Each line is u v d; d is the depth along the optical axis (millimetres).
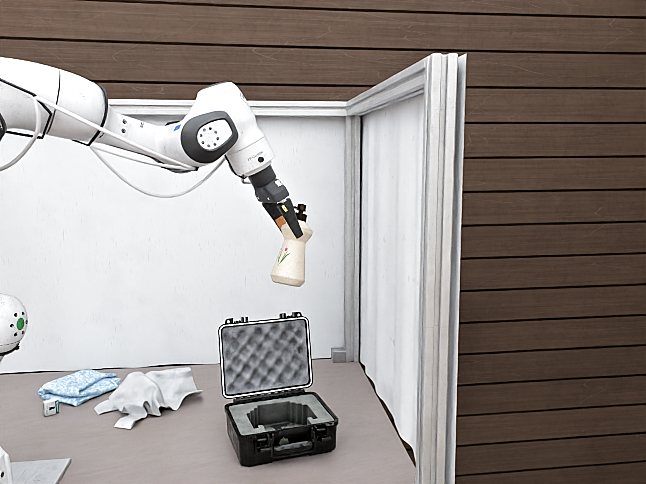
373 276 1581
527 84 1866
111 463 1194
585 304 2013
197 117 1073
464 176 1879
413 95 1104
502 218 1921
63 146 1625
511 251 1943
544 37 1851
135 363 1729
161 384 1506
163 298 1723
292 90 1757
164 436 1306
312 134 1700
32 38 1631
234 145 1128
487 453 2041
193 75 1709
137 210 1672
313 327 1784
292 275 1195
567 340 2023
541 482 2091
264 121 1673
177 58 1695
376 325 1522
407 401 1260
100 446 1264
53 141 1619
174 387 1500
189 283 1719
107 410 1429
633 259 2015
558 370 2035
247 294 1747
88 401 1496
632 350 2067
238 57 1720
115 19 1655
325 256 1761
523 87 1865
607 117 1923
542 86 1874
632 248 2008
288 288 1755
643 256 2019
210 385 1593
